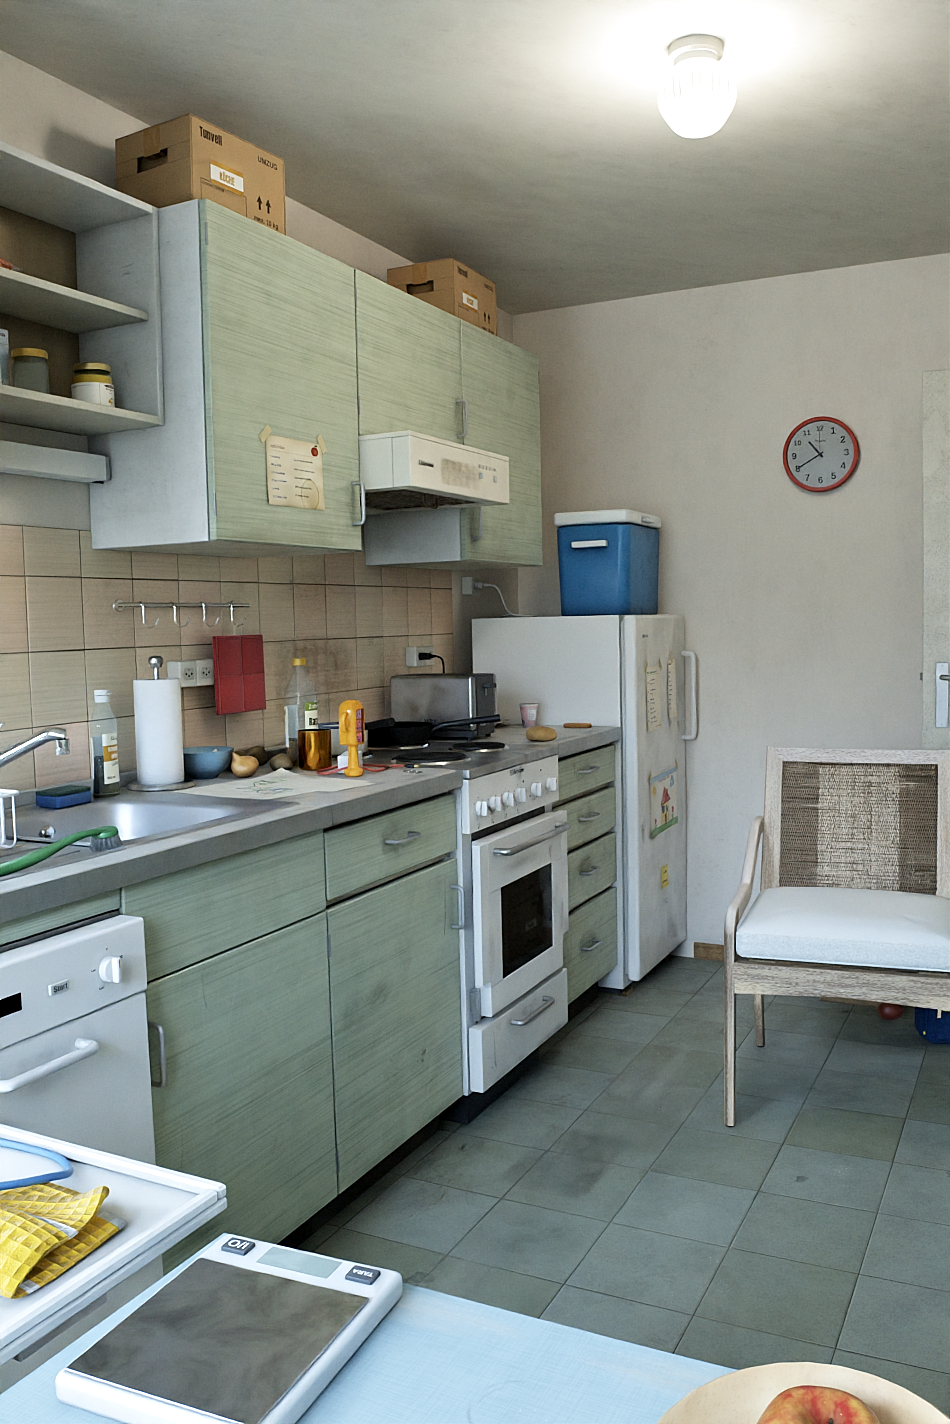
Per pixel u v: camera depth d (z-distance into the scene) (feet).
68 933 5.354
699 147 9.146
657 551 13.256
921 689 12.416
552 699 12.430
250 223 7.799
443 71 7.769
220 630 9.311
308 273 8.420
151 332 7.583
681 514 13.463
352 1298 2.657
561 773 10.833
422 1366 2.521
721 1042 11.017
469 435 10.772
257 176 8.164
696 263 12.231
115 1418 2.332
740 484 13.123
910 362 12.189
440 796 8.796
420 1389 2.442
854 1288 6.843
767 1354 6.242
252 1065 6.694
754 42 7.419
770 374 12.867
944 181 9.898
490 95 8.154
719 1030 11.342
